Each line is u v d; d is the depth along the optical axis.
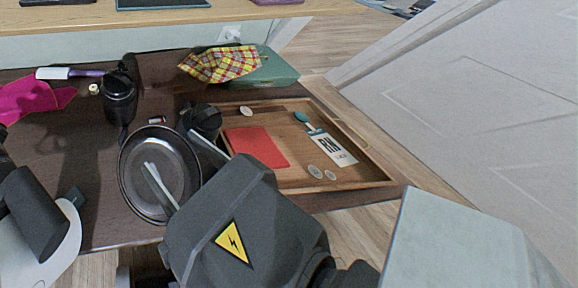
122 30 0.631
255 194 0.149
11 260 0.170
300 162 0.423
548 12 0.669
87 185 0.393
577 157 0.635
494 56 0.771
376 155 0.438
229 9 0.361
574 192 0.642
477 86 0.812
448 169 0.893
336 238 0.755
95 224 0.344
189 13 0.348
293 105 0.545
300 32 2.007
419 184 0.900
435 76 0.922
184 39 0.706
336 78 1.385
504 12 0.747
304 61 1.628
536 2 0.688
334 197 0.375
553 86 0.666
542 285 0.057
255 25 0.693
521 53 0.718
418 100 0.978
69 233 0.210
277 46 0.787
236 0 0.396
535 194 0.705
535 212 0.704
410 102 1.006
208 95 0.581
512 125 0.743
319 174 0.403
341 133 0.466
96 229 0.339
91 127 0.498
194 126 0.346
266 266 0.113
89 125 0.502
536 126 0.697
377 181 0.379
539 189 0.697
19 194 0.208
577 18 0.629
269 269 0.111
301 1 0.371
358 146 0.434
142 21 0.326
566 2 0.642
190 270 0.120
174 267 0.125
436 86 0.919
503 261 0.059
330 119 0.490
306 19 0.675
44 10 0.361
